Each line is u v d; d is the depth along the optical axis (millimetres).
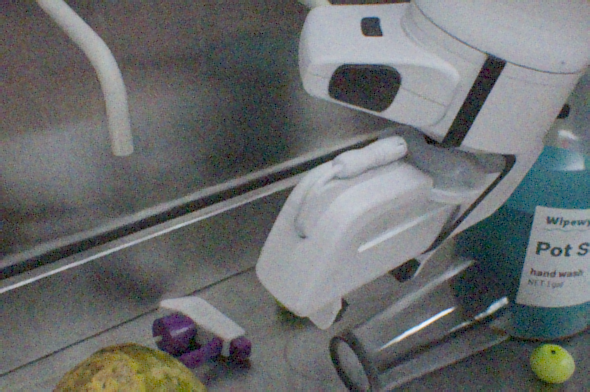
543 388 628
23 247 622
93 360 499
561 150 725
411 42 325
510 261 647
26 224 614
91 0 568
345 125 816
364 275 372
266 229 770
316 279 331
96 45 411
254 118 726
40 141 591
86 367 493
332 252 323
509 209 624
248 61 691
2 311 608
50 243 637
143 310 708
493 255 656
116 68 412
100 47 412
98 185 643
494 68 302
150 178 676
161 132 662
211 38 653
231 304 726
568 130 805
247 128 726
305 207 313
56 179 614
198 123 684
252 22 674
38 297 624
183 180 702
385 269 390
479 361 657
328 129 801
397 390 624
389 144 331
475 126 322
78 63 583
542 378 625
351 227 320
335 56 315
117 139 425
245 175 751
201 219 706
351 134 829
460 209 418
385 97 323
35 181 603
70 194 629
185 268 720
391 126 869
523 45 298
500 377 639
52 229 633
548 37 298
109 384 474
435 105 320
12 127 571
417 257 465
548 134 873
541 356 623
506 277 657
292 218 332
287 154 777
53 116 589
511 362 656
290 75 732
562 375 616
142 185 674
